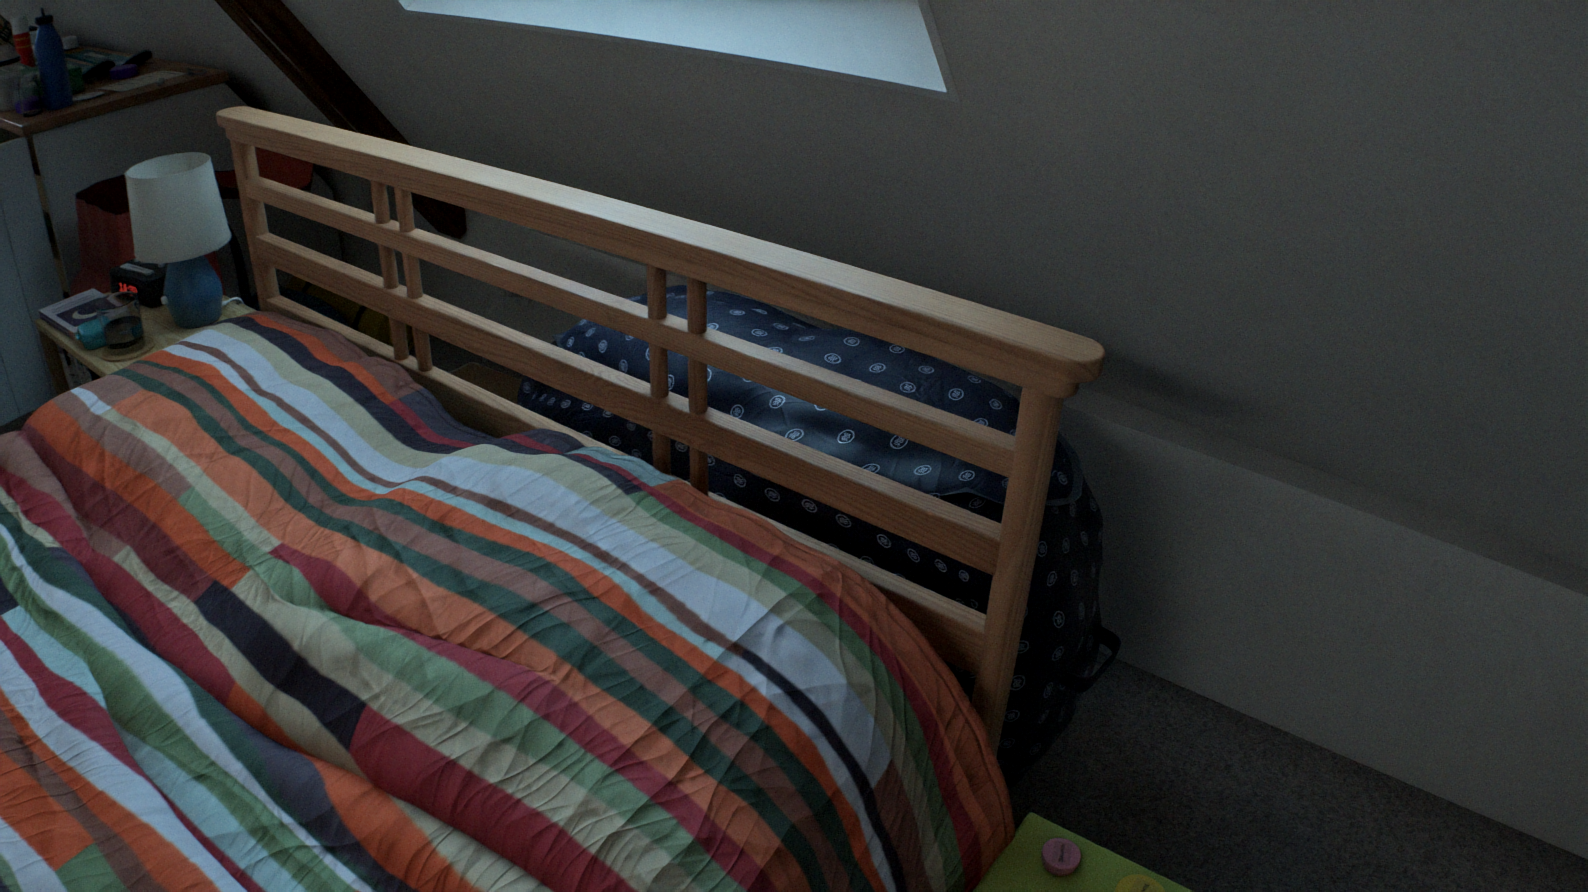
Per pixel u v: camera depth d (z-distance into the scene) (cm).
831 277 105.2
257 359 146.4
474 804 88.6
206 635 109.8
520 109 202.9
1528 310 107.1
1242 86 104.3
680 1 158.8
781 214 187.4
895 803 98.5
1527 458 130.1
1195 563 177.0
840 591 107.4
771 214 189.5
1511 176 92.9
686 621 99.2
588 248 235.2
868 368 141.7
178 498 123.6
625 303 126.3
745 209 193.0
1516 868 150.5
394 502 116.6
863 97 142.9
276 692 102.6
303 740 99.6
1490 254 103.6
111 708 101.3
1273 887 150.3
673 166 192.1
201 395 139.2
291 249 168.0
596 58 169.9
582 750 89.9
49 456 136.4
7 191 226.4
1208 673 183.9
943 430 104.2
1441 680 157.1
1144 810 163.8
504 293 264.5
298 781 93.9
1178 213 129.1
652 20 158.9
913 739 102.3
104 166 246.3
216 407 137.1
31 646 108.5
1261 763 172.2
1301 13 91.6
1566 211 92.1
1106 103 118.4
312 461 129.0
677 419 126.4
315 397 138.9
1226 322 144.3
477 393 151.9
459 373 225.5
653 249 115.7
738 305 159.0
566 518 109.3
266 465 126.7
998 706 114.9
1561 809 151.1
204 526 119.7
